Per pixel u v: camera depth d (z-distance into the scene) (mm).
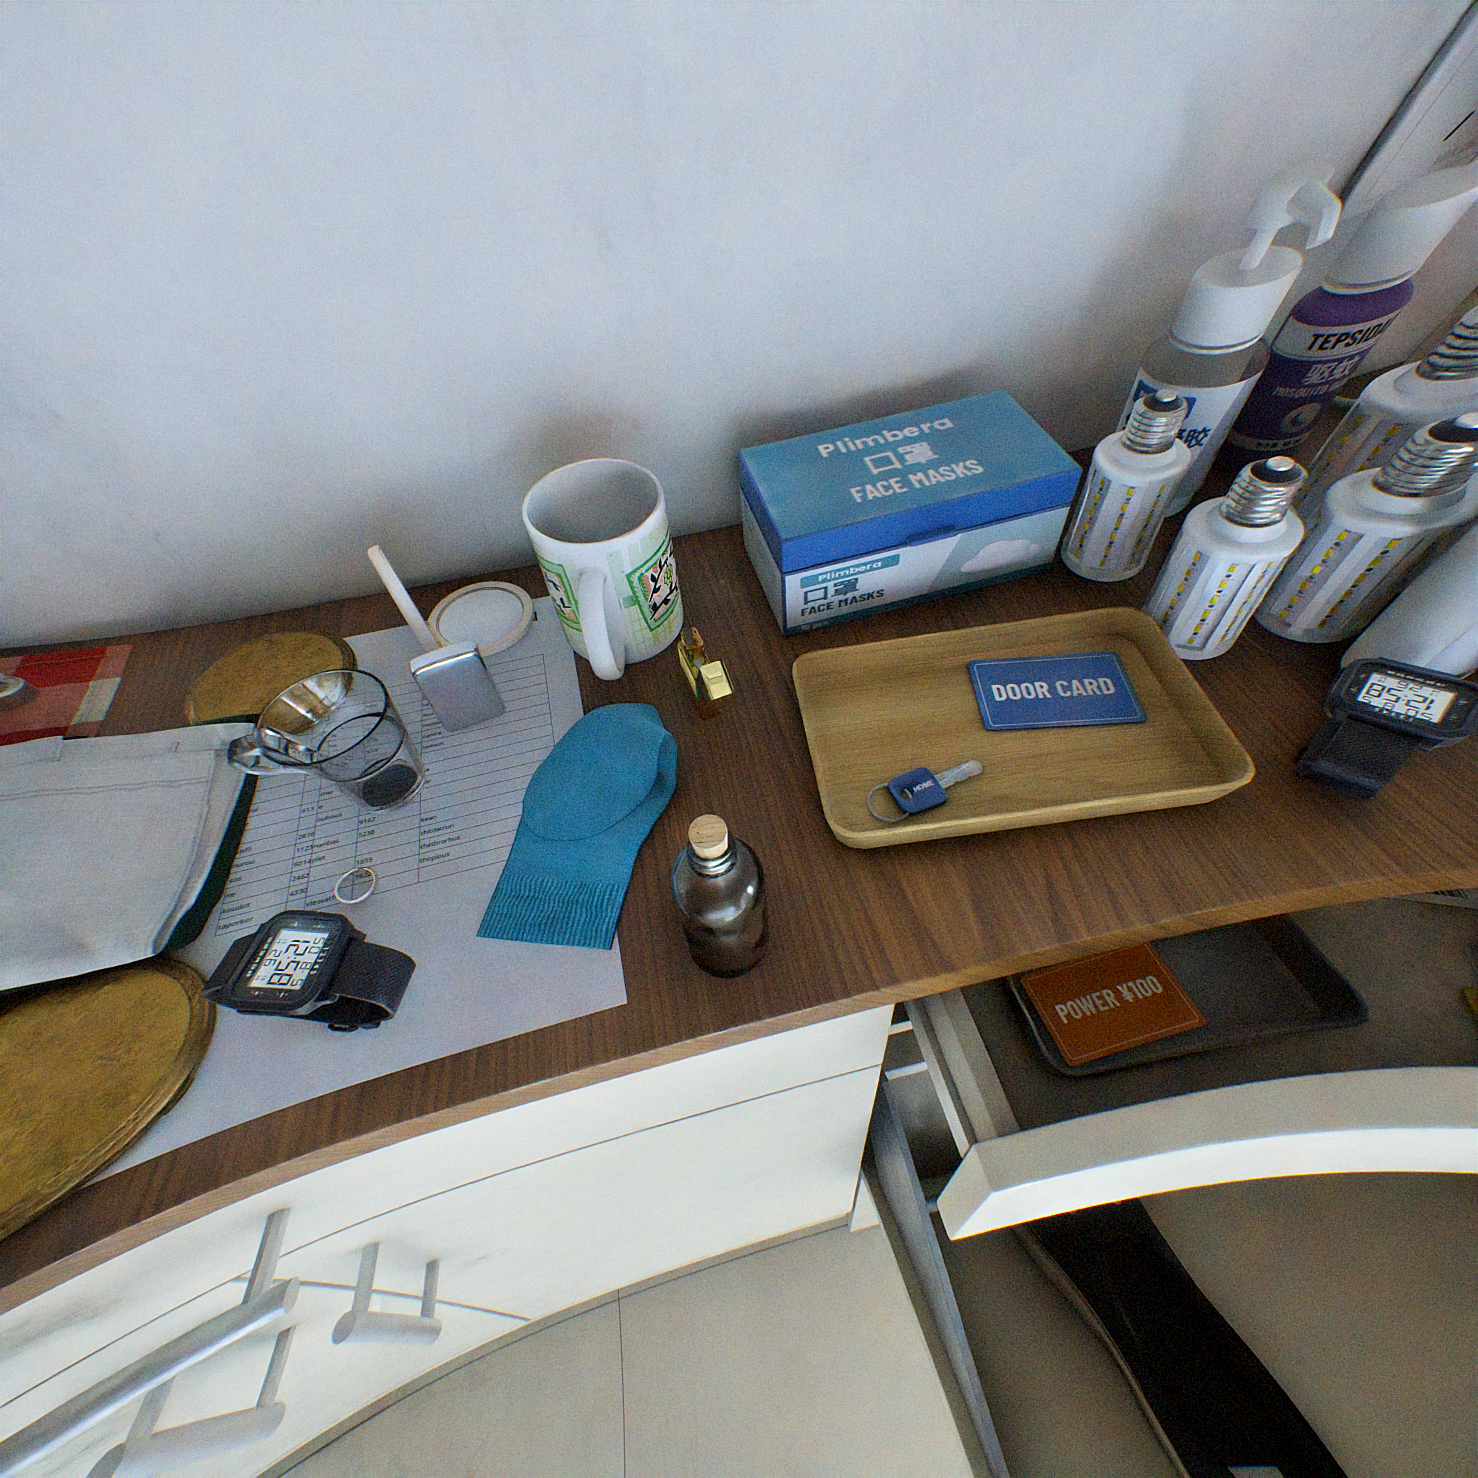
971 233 482
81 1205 336
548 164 412
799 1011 353
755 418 536
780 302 484
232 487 497
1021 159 463
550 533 479
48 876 405
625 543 426
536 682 491
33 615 541
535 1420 1010
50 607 538
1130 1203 622
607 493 485
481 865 411
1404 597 412
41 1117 348
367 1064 352
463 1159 431
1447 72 503
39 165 398
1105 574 504
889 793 417
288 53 379
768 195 442
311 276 427
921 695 458
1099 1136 338
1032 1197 362
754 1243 1081
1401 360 640
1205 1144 336
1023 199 477
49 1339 416
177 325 435
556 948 378
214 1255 421
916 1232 601
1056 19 430
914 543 460
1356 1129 341
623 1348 1032
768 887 391
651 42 392
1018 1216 410
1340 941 496
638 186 425
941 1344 607
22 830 420
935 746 434
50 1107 349
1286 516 418
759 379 516
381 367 462
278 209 408
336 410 475
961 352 536
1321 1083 349
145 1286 416
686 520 584
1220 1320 548
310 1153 334
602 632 424
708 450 546
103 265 418
